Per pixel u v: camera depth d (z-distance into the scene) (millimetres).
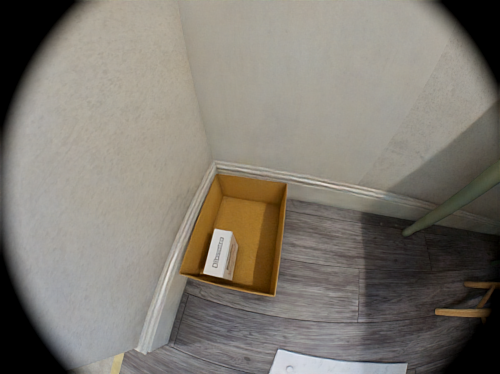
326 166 488
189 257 399
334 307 418
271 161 526
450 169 332
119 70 152
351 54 223
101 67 125
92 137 147
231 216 604
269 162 532
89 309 144
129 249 242
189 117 370
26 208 75
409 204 512
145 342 252
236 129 445
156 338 289
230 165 572
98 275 171
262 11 195
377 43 189
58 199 113
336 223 593
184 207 437
